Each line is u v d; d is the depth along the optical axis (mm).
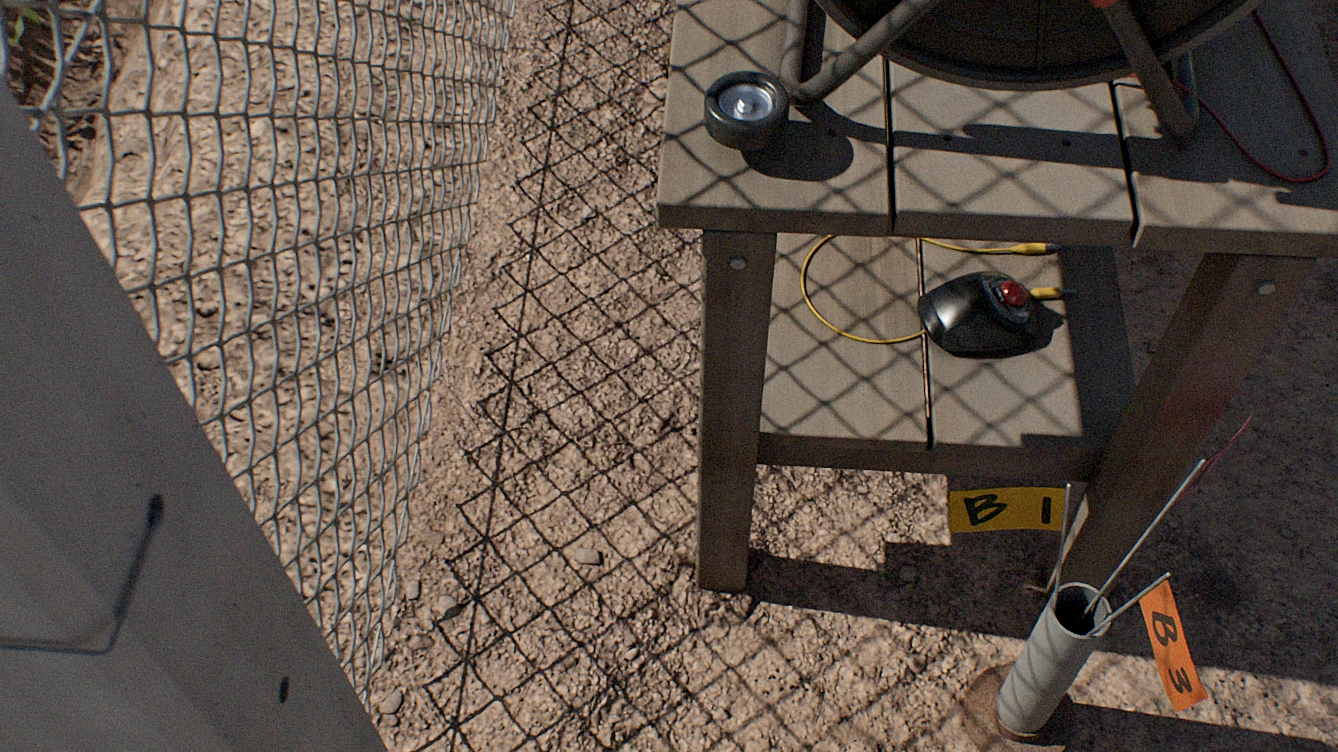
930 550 1433
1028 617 1385
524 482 1491
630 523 1458
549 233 1707
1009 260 1346
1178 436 1092
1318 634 1370
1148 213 890
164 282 781
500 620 1393
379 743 858
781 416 1240
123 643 489
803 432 1229
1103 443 1217
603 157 1786
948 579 1413
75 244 432
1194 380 1025
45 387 419
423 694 1347
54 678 499
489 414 1545
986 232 909
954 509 1000
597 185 1756
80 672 491
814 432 1229
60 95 644
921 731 1316
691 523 1457
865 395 1252
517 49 1915
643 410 1545
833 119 947
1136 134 934
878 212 895
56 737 559
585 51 1910
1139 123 940
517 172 1771
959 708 1330
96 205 691
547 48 1915
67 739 560
